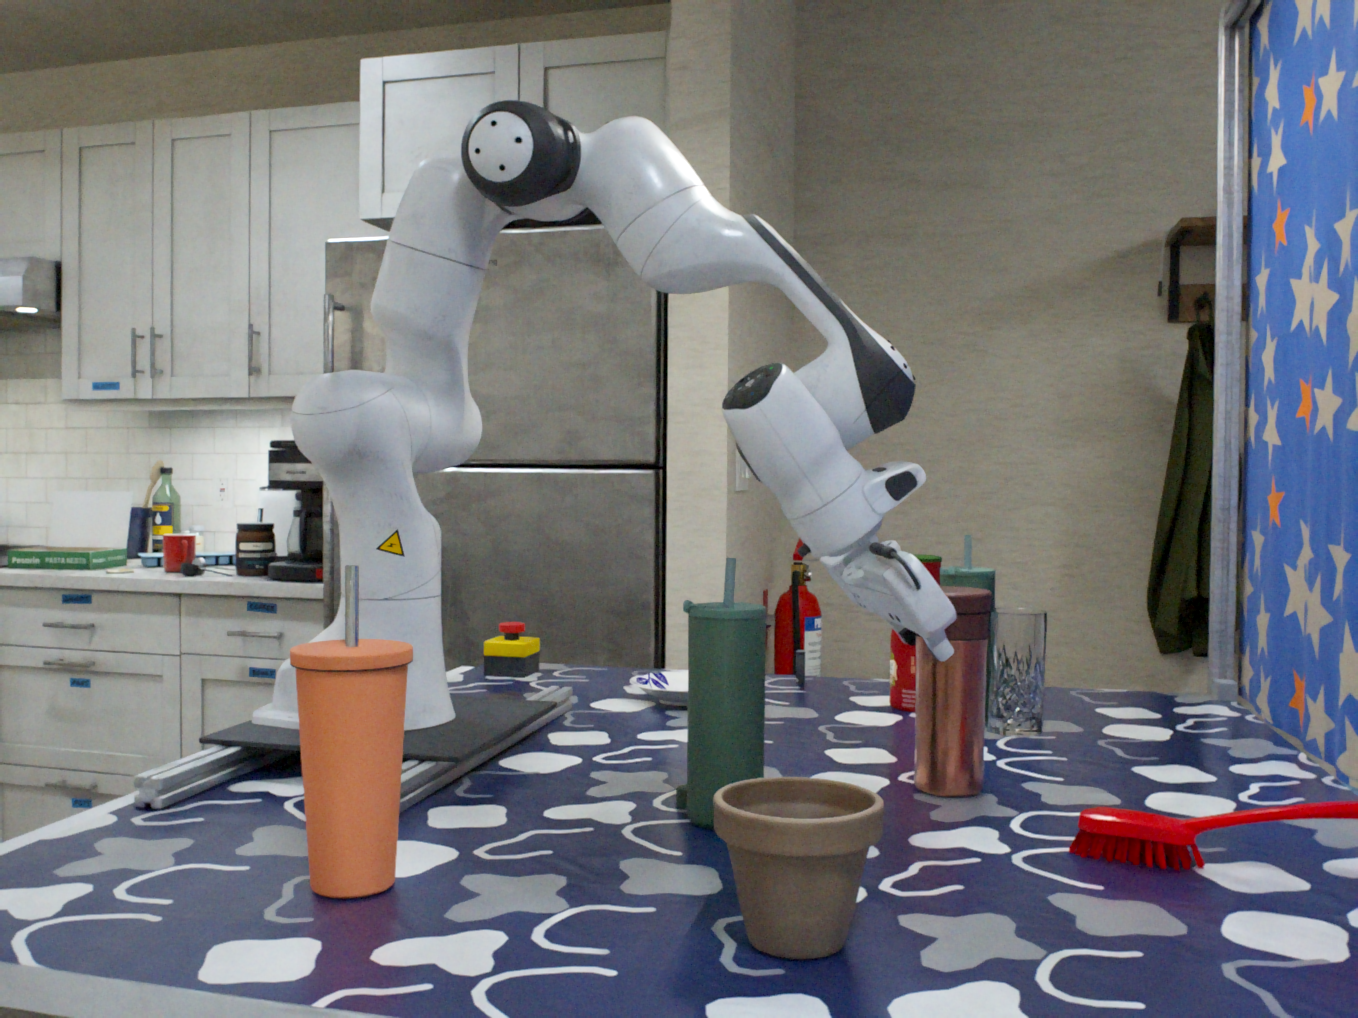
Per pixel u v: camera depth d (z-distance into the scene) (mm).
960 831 1033
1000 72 2906
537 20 3209
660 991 707
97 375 3224
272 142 3067
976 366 2940
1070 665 2902
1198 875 918
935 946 778
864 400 1137
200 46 3439
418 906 843
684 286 1187
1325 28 1304
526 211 1210
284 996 693
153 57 3523
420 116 2660
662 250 1164
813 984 718
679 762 1277
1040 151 2887
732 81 2270
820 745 1363
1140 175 2830
